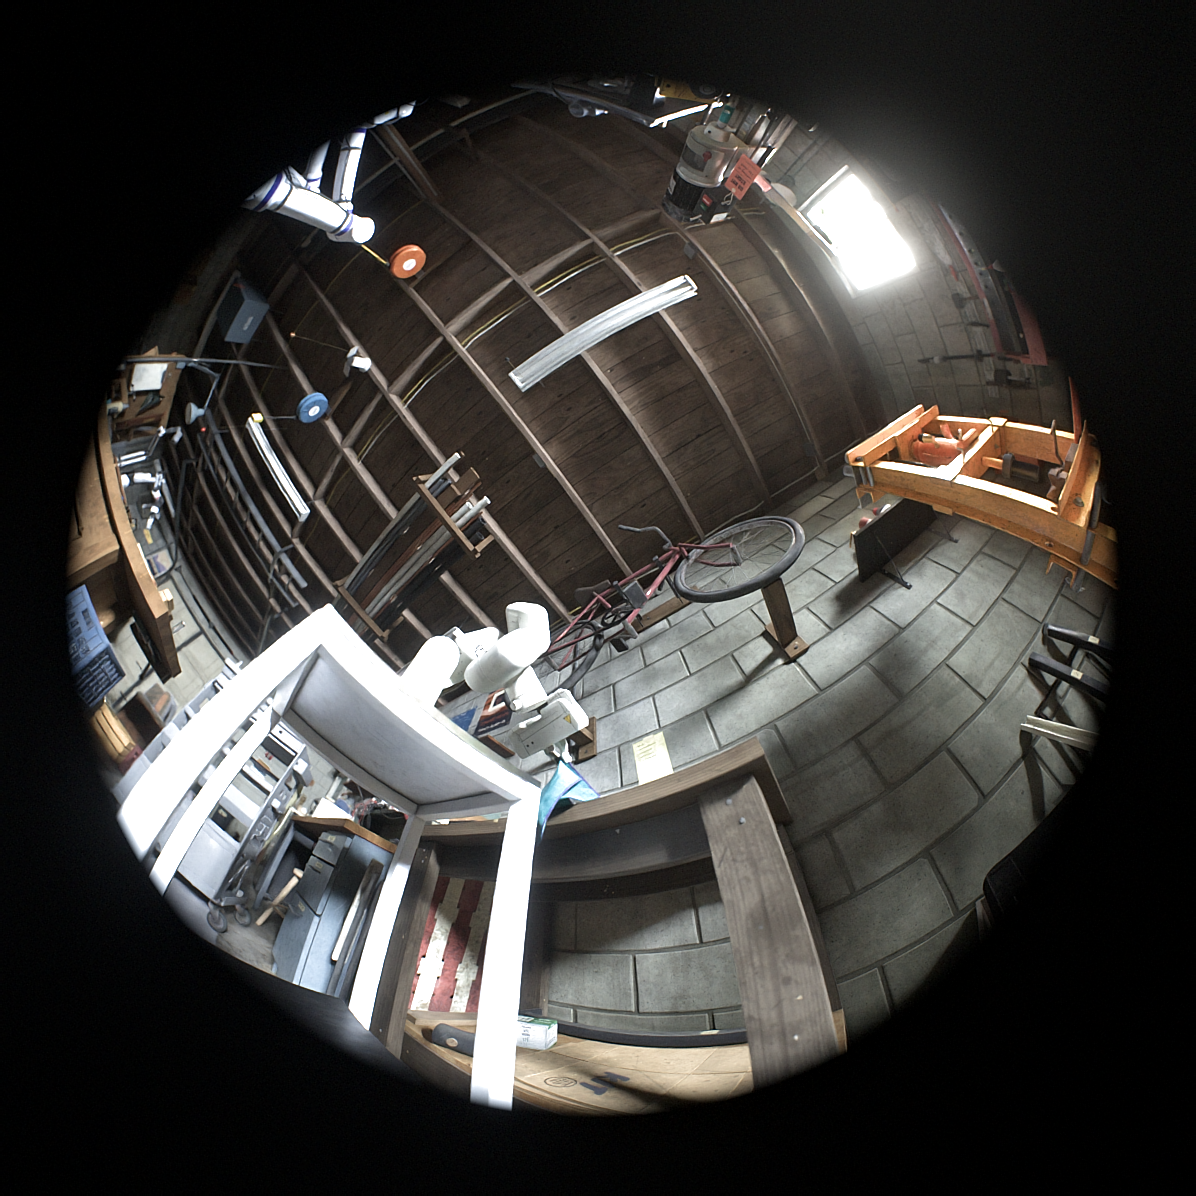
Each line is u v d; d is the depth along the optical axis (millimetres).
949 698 405
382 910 258
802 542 882
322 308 1058
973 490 277
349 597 1860
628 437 1794
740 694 985
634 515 2040
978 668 364
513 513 2026
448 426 1719
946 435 385
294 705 368
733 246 1022
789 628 958
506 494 1963
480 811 423
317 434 1611
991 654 342
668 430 1765
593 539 2120
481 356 1504
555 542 2129
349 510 1947
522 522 2058
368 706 342
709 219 331
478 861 467
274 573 1912
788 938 125
